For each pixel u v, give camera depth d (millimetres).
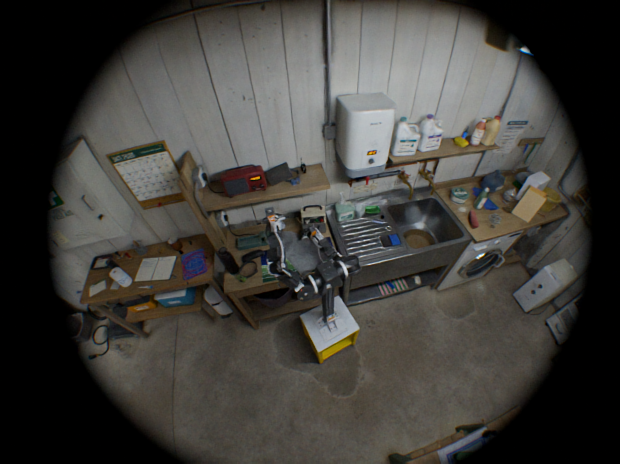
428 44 1244
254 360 2088
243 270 1706
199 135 1346
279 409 1824
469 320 2238
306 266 1703
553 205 1861
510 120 1789
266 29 1043
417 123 1635
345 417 1772
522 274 2530
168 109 1193
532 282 2042
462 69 1393
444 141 1757
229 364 2064
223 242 1774
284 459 1580
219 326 2301
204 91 1180
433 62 1330
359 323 2285
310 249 1784
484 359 1984
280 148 1540
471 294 2419
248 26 1014
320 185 1527
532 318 2183
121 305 2353
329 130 1481
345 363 2052
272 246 1150
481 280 2519
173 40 967
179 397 1866
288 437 1686
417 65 1328
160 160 1377
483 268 2261
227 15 956
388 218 1973
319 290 1289
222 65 1112
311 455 1598
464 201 2013
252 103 1292
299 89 1297
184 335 2239
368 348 2129
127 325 1953
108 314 1749
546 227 2214
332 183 1864
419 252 1732
